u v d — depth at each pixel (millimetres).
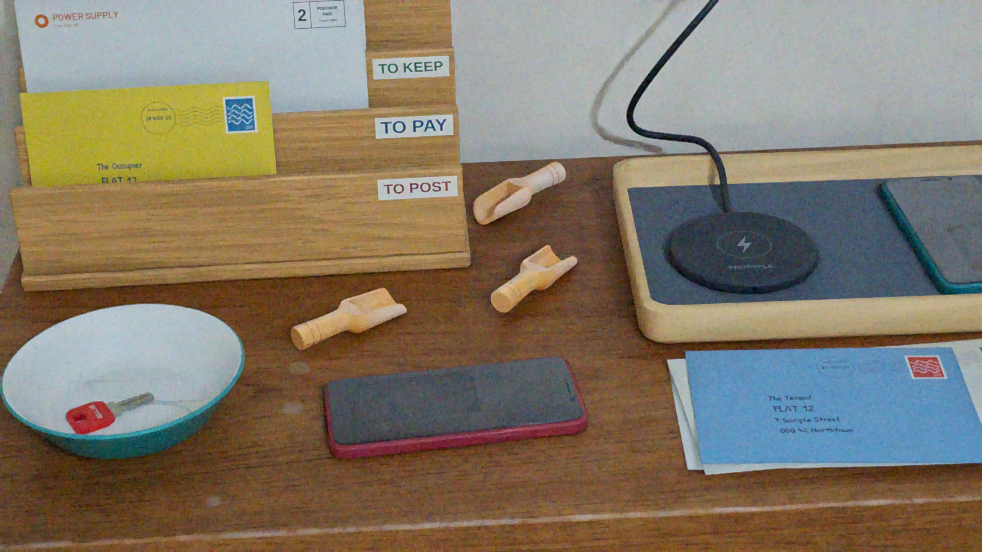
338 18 1111
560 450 940
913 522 902
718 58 1245
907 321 1025
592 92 1254
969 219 1125
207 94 1089
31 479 929
